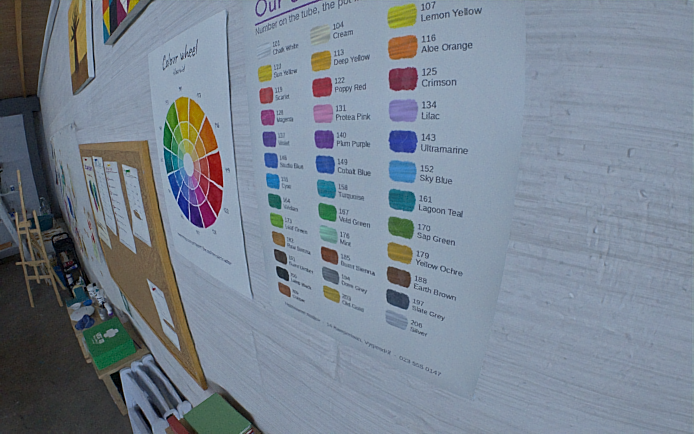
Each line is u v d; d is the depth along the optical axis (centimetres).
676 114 12.3
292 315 41.1
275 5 28.3
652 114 13.3
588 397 19.4
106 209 107.2
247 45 32.5
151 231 70.5
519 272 21.4
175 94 46.4
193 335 78.1
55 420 162.4
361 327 33.1
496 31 17.5
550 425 22.0
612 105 14.7
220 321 60.5
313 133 29.8
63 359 224.1
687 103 11.7
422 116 22.5
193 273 62.6
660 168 13.7
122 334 138.5
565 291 19.4
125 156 71.1
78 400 185.2
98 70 80.2
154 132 57.2
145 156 60.7
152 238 71.5
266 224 39.0
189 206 52.8
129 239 90.1
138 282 99.4
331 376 40.6
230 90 37.4
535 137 18.4
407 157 24.3
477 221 22.1
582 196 17.2
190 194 51.3
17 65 224.9
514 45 17.1
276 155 34.2
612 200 16.0
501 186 20.3
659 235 14.5
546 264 19.9
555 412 21.6
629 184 15.1
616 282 16.9
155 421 101.6
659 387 15.5
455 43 19.4
